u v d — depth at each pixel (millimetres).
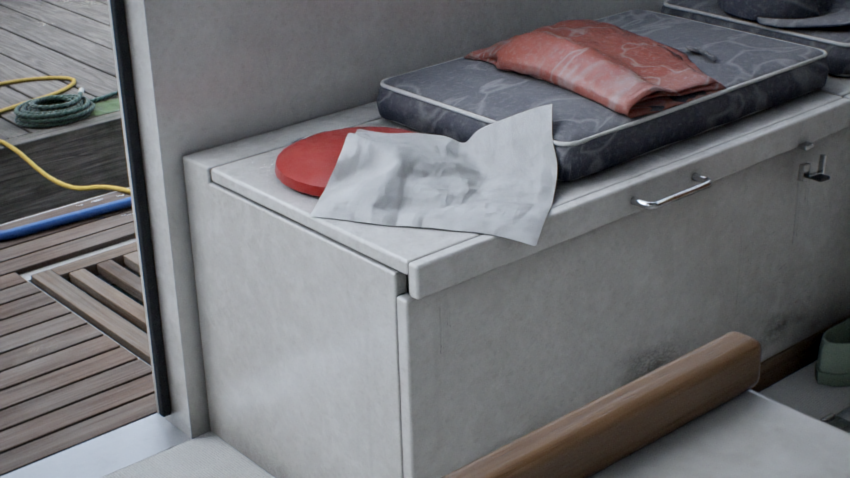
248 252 1830
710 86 1910
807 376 2179
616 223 1791
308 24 1975
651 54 2003
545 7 2280
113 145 3451
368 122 2003
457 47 2177
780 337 2139
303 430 1852
